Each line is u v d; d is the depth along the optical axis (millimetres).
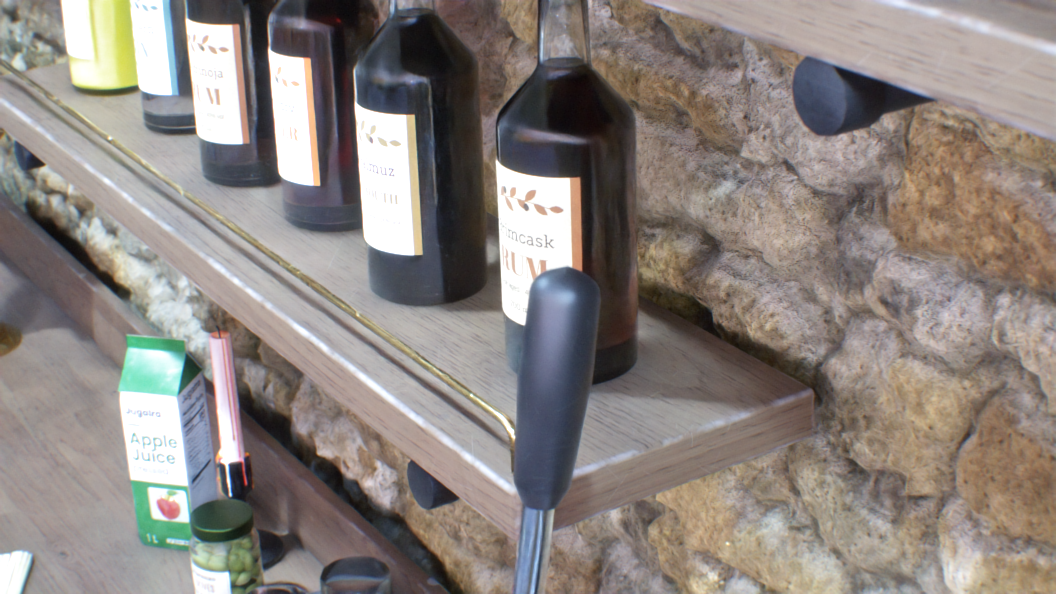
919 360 1107
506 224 1120
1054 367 1002
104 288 2376
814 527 1250
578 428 797
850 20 689
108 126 1672
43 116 1710
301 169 1383
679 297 1313
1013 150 987
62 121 1693
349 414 1824
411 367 1177
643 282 1342
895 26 669
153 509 1922
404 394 1141
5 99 1768
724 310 1240
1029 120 622
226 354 1824
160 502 1915
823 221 1159
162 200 1483
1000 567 1072
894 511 1158
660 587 1430
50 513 2014
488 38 1472
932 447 1105
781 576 1254
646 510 1437
